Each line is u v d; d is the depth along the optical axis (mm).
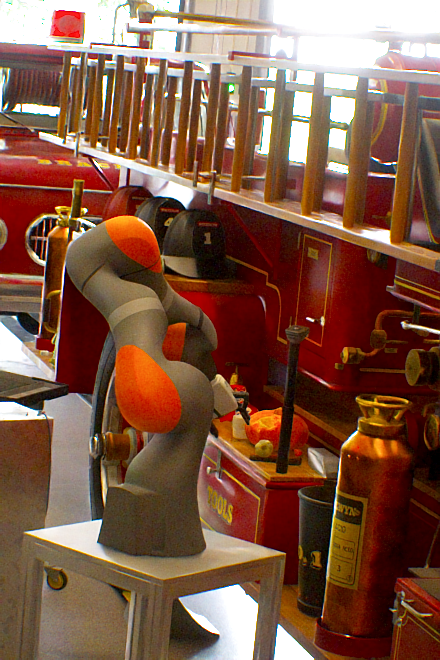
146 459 4434
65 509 7772
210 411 4451
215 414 4985
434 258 4161
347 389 5381
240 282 6109
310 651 4570
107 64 7624
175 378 4377
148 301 4495
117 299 4498
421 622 3950
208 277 6108
